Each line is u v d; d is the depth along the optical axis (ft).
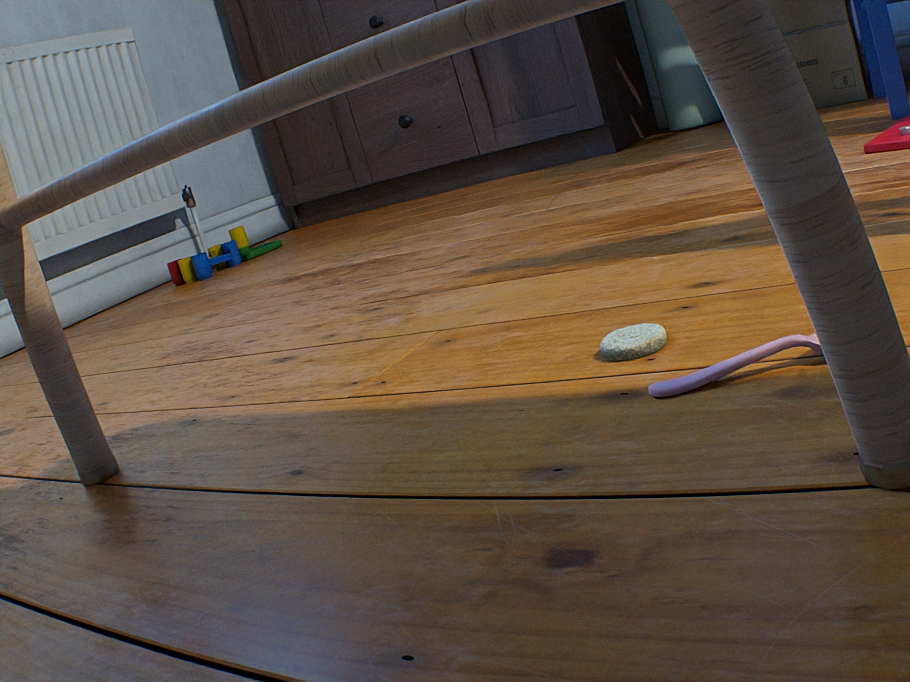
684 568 0.961
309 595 1.157
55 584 1.406
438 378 2.000
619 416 1.464
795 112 0.838
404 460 1.559
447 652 0.936
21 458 2.419
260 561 1.306
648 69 7.049
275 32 7.267
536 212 4.249
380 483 1.484
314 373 2.390
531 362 1.912
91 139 5.985
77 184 1.445
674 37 6.236
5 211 1.616
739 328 1.712
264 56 7.424
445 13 0.989
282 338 3.021
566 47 5.989
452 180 7.006
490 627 0.964
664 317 1.941
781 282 1.923
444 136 6.772
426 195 7.187
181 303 5.052
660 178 4.197
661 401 1.470
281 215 8.064
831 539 0.911
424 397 1.889
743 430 1.259
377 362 2.306
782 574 0.882
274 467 1.719
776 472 1.102
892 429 0.928
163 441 2.150
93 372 3.575
